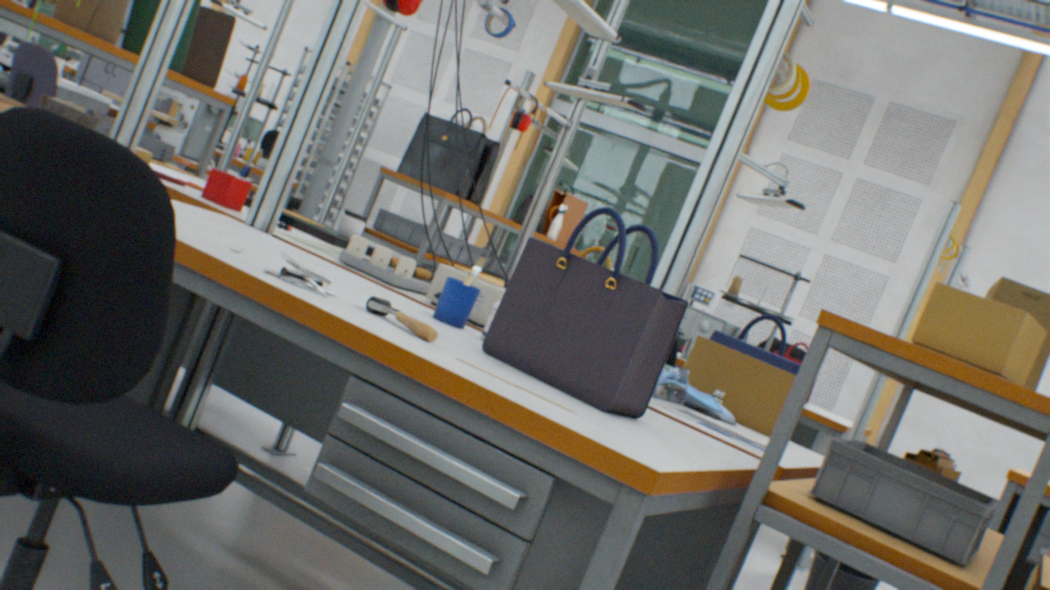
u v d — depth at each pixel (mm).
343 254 3082
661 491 1740
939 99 8153
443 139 6025
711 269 8692
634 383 2189
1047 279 7724
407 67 10037
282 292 2017
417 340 2081
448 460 1817
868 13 8433
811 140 8495
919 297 5683
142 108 3324
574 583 2053
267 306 2028
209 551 2809
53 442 1569
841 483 2107
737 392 3171
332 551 3175
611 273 2207
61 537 2538
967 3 6451
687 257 2570
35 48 6343
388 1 3295
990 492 7713
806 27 8612
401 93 10030
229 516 3117
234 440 3887
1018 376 2022
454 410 1867
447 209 6708
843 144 8394
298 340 2009
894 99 8282
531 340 2263
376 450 1912
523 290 2300
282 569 2888
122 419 1827
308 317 1988
